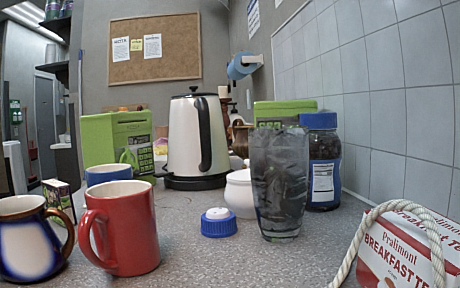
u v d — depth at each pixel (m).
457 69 0.251
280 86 0.997
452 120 0.271
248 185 0.442
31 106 4.208
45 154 4.726
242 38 1.724
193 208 0.524
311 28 0.675
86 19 2.164
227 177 0.467
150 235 0.295
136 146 0.650
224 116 1.223
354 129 0.525
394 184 0.402
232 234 0.397
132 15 2.219
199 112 0.586
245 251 0.346
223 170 0.680
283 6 0.892
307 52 0.723
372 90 0.450
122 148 0.611
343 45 0.530
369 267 0.225
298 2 0.756
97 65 2.229
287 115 0.579
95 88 2.249
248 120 1.723
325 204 0.455
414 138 0.350
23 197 0.302
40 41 4.360
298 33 0.769
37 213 0.262
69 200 0.418
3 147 2.247
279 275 0.283
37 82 4.402
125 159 0.610
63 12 2.366
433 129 0.308
